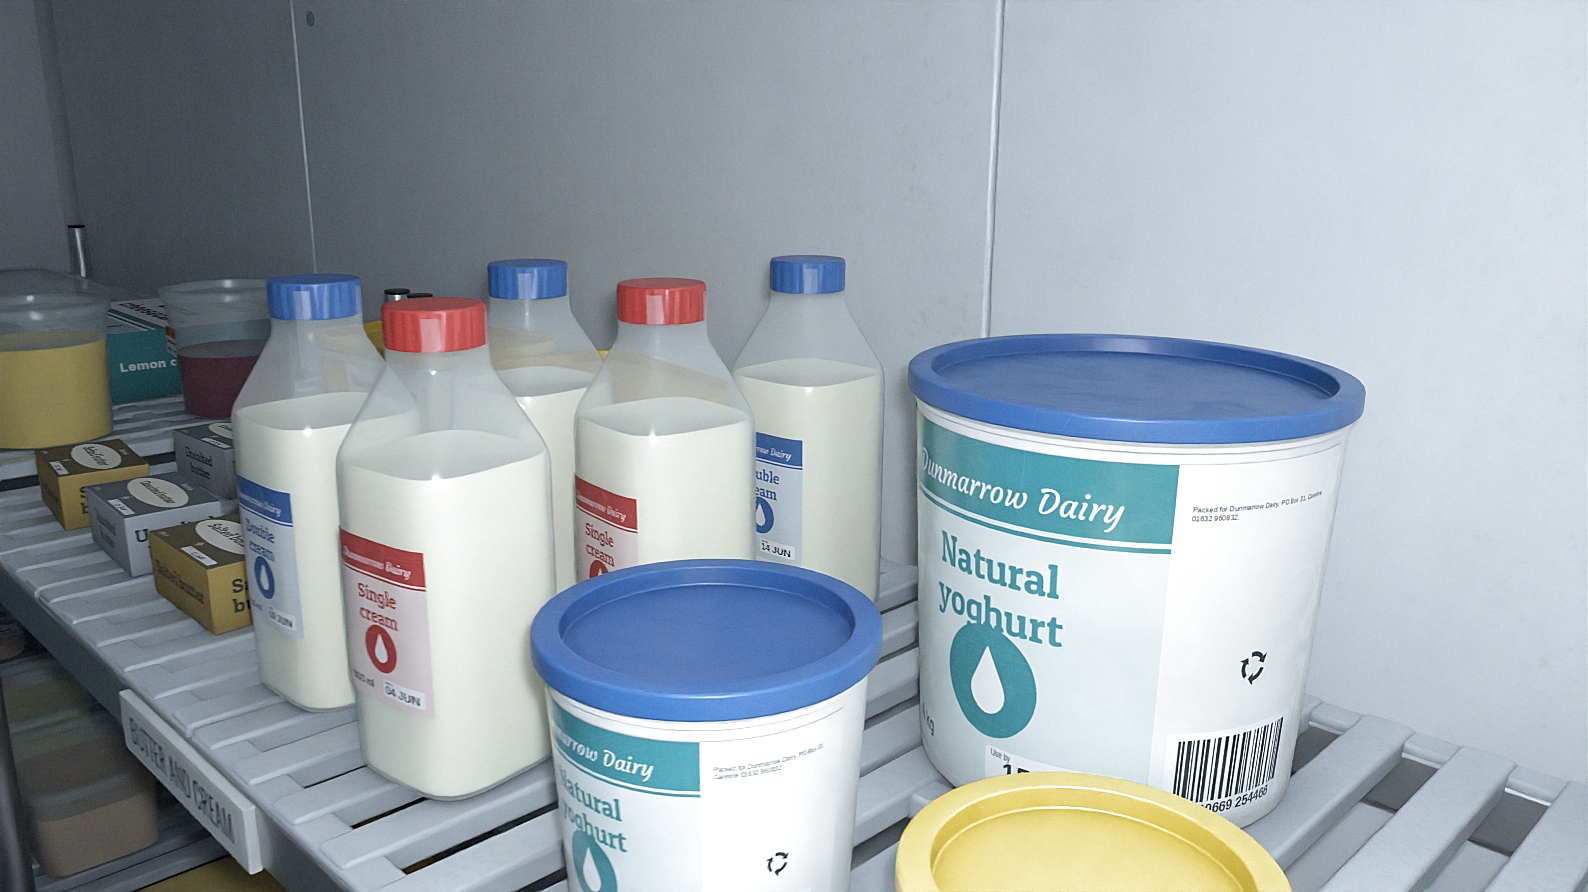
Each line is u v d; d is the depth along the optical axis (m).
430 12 1.260
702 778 0.412
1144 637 0.502
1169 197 0.726
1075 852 0.390
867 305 0.908
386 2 1.318
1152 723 0.512
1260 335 0.701
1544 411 0.606
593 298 1.147
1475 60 0.601
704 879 0.424
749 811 0.419
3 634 1.762
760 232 0.975
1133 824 0.406
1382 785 0.634
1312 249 0.672
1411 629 0.670
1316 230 0.669
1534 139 0.589
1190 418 0.473
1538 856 0.524
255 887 1.074
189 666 0.718
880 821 0.560
